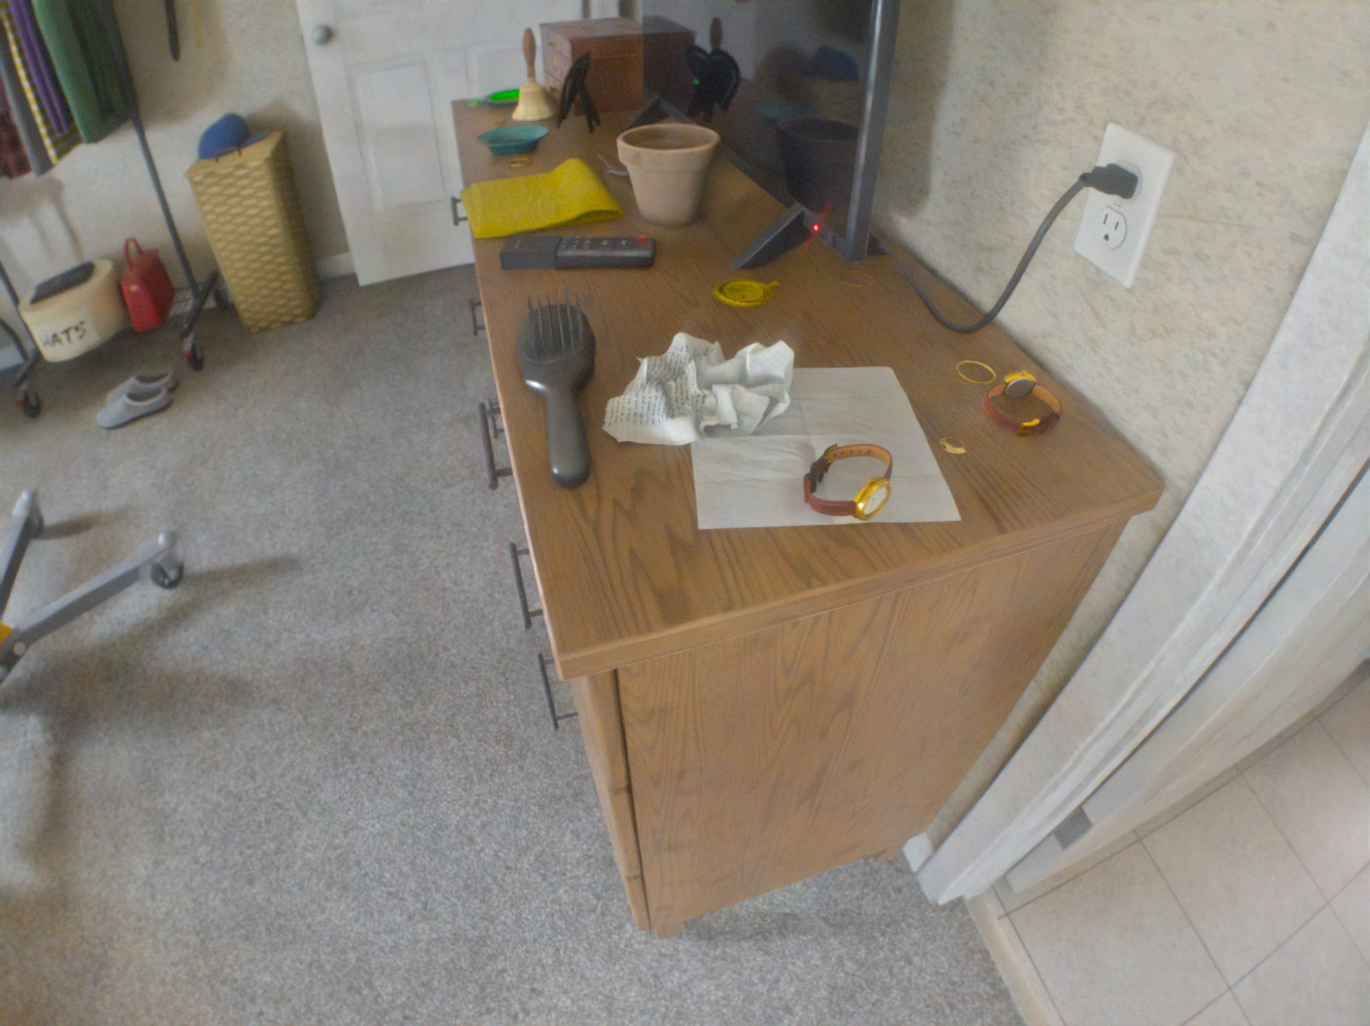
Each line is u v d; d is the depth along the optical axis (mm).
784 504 457
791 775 631
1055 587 552
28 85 1337
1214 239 401
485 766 1173
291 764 1150
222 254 2016
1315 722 1177
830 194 618
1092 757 647
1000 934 955
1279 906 922
